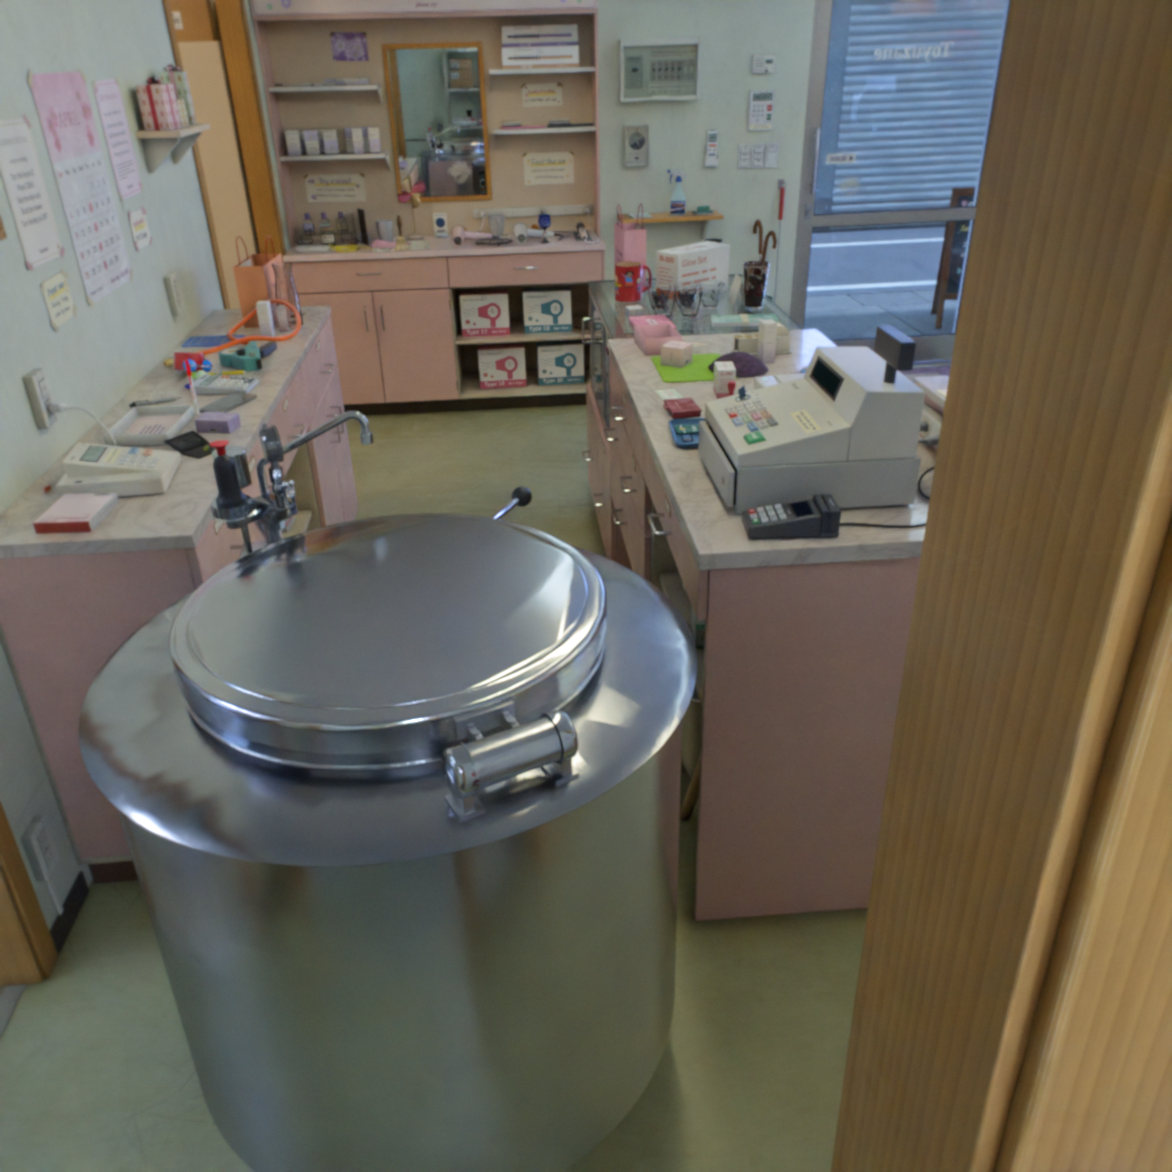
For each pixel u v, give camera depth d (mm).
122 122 2927
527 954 1349
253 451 2491
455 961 1305
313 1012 1338
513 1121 1489
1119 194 226
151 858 1343
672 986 1792
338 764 1296
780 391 2101
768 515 1854
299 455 3258
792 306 5765
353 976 1297
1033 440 267
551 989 1405
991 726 301
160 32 3339
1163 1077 308
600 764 1305
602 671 1485
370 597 1533
